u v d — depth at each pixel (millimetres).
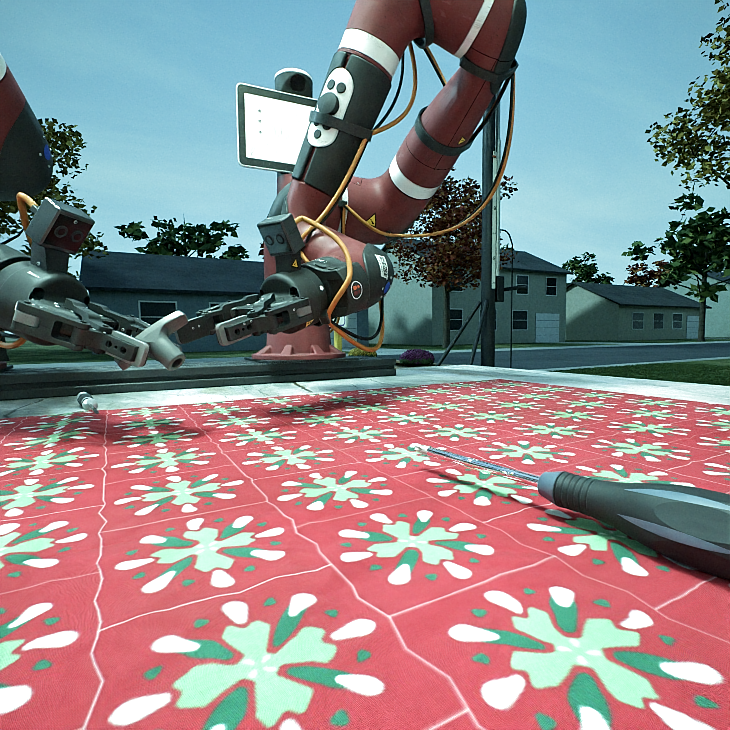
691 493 187
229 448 393
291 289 536
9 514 252
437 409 582
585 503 219
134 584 179
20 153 610
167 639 147
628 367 9829
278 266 558
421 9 619
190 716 117
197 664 136
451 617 157
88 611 162
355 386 853
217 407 616
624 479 301
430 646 142
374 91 648
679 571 185
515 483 295
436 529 227
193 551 206
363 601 167
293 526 232
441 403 631
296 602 166
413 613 159
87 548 210
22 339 493
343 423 497
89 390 764
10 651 142
